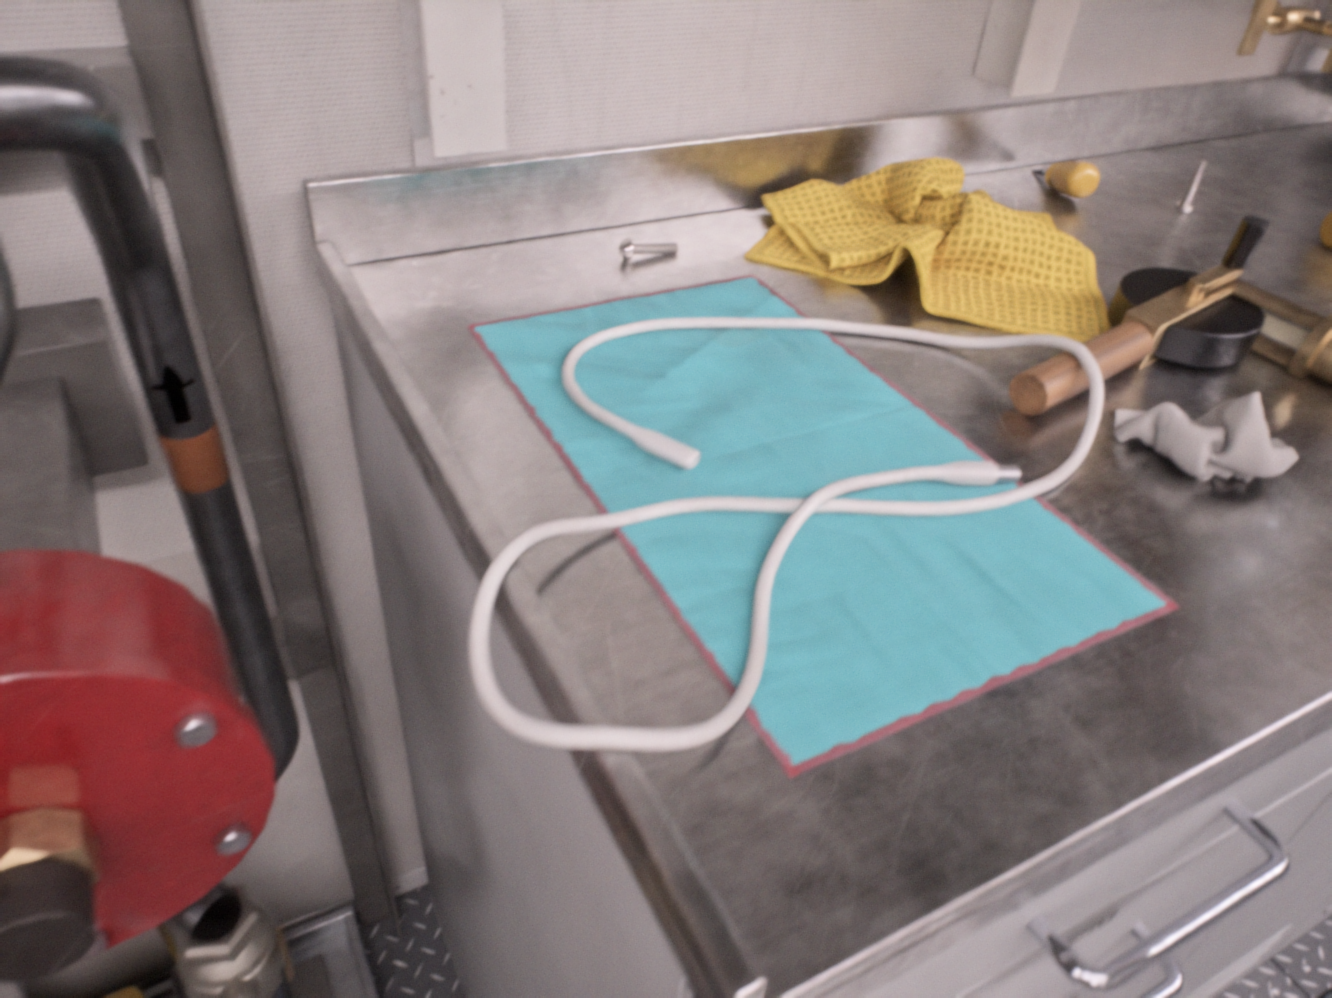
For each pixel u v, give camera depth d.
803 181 0.800
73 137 0.356
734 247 0.724
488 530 0.419
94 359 0.586
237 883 1.035
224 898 0.474
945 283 0.691
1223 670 0.410
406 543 0.629
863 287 0.684
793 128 0.769
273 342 0.634
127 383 0.644
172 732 0.377
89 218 0.434
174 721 0.374
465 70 0.576
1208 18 0.962
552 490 0.477
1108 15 0.896
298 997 1.043
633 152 0.709
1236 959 0.948
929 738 0.371
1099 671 0.404
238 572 0.637
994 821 0.343
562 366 0.569
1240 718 0.389
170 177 0.579
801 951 0.301
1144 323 0.600
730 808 0.340
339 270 0.607
